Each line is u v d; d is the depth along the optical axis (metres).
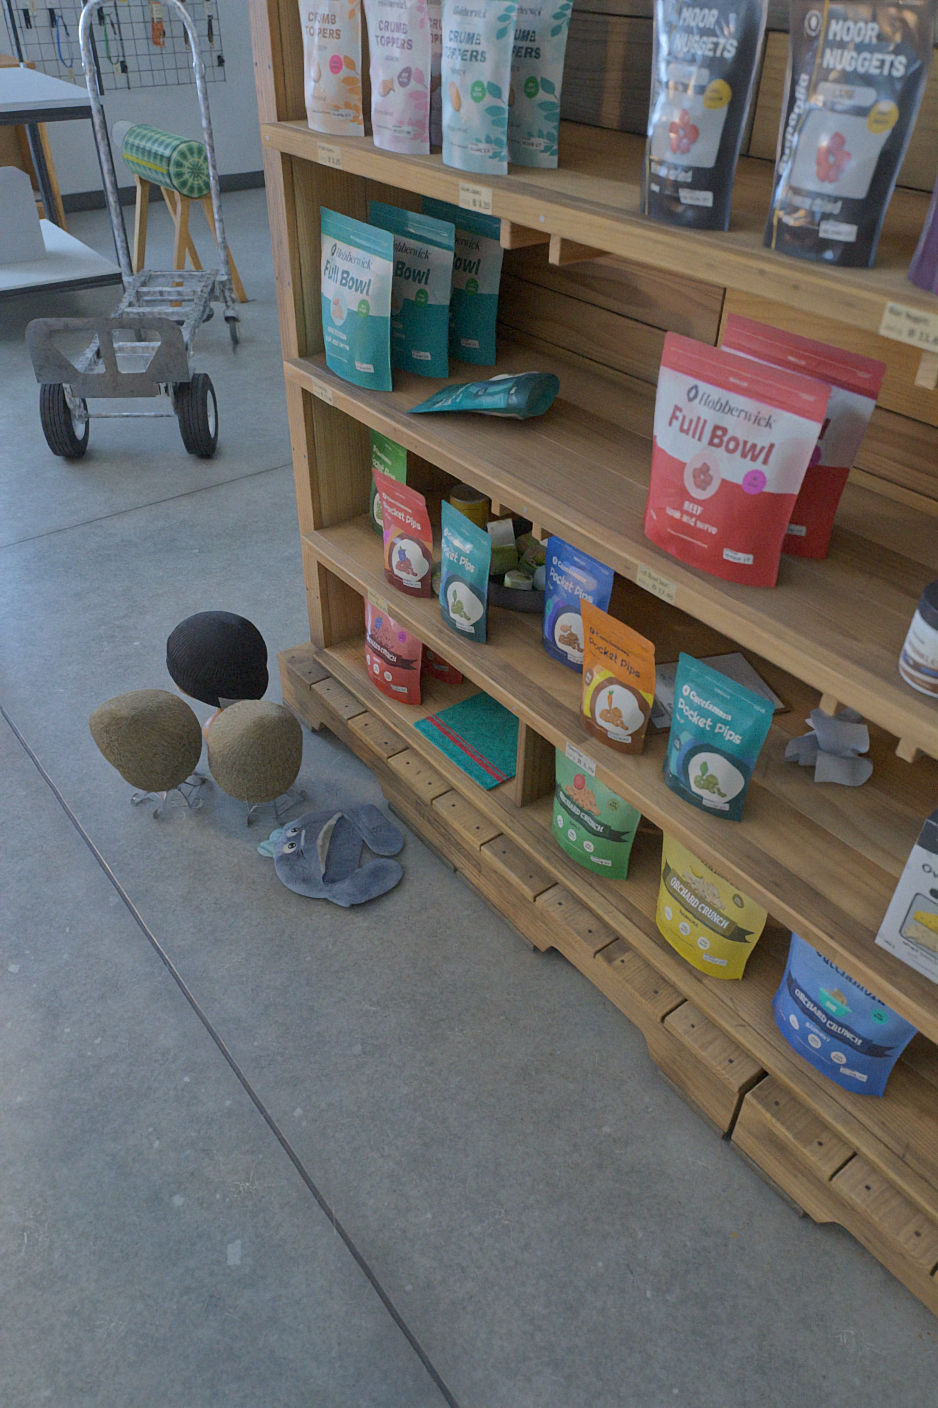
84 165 5.813
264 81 1.519
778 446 1.067
